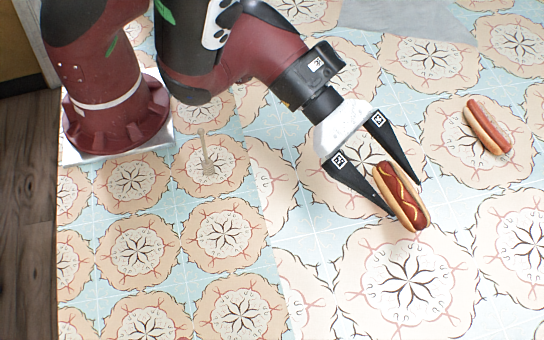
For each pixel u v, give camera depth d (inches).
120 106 34.27
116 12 26.01
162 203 33.66
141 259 31.30
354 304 29.18
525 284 29.28
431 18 43.87
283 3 45.66
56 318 63.14
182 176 34.87
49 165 77.84
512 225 31.73
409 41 42.25
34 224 71.59
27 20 75.56
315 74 28.28
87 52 28.57
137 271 30.83
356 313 28.85
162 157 35.87
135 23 44.88
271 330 28.50
